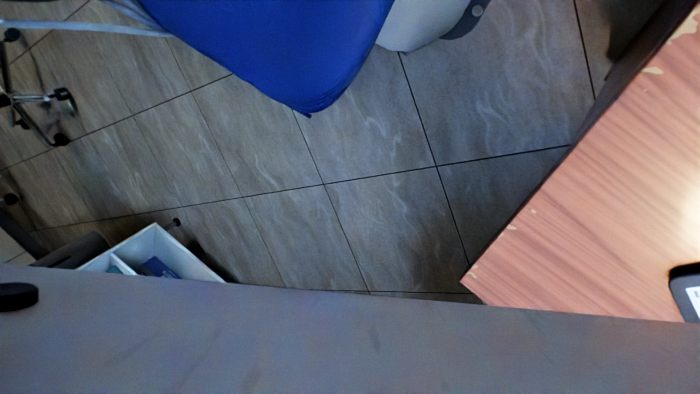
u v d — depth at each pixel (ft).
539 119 3.543
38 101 7.372
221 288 0.231
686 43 0.870
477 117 3.789
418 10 2.679
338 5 2.097
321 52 2.257
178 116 5.755
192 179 6.217
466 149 3.970
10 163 9.060
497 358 0.177
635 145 0.994
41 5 6.147
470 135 3.893
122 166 6.980
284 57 2.364
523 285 1.303
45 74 6.892
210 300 0.213
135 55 5.637
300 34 2.255
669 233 1.041
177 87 5.514
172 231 7.109
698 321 1.071
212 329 0.181
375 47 3.966
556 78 3.349
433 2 2.701
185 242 7.062
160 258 6.942
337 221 5.176
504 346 0.190
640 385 0.165
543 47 3.299
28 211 9.732
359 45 2.190
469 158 3.995
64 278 0.226
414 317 0.214
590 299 1.217
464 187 4.151
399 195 4.566
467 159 4.009
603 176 1.057
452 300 4.843
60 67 6.600
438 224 4.485
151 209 7.127
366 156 4.552
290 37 2.288
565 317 0.233
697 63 0.875
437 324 0.208
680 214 1.011
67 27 2.249
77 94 6.698
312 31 2.218
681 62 0.887
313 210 5.293
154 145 6.305
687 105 0.914
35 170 8.621
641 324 0.232
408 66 3.893
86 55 6.149
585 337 0.208
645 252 1.088
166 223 7.090
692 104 0.909
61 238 9.492
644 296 1.138
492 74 3.569
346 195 4.927
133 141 6.519
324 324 0.196
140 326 0.178
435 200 4.375
